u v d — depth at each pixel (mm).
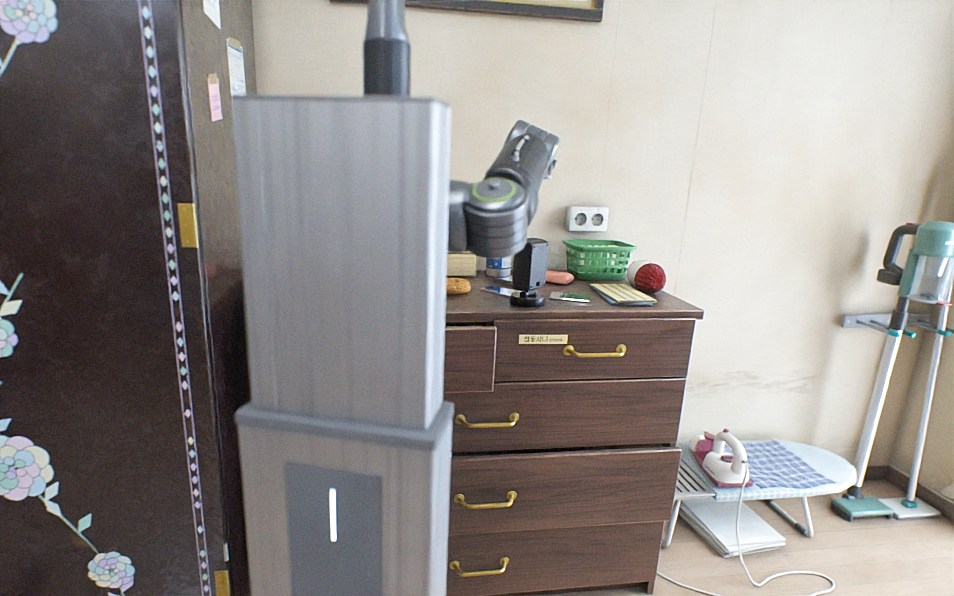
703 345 1866
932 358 1841
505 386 1268
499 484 1308
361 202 602
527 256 1238
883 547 1750
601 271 1567
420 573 697
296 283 644
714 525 1772
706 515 1821
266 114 599
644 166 1668
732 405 1948
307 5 1424
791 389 1966
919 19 1666
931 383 1848
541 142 926
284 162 609
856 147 1750
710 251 1775
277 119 598
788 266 1830
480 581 1408
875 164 1775
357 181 597
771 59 1635
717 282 1809
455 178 1597
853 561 1683
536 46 1531
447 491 761
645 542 1450
